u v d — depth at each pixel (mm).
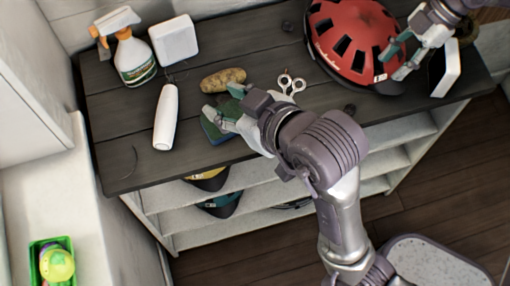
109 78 1117
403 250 1654
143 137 1063
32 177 925
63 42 1118
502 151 2062
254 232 1945
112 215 1193
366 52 1021
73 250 865
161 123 1023
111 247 1086
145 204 1318
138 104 1092
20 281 853
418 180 2018
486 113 2129
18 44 794
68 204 905
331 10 1055
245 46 1145
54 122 842
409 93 1099
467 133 2094
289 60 1131
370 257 708
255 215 1867
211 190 1301
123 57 1008
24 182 921
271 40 1151
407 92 1100
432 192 1998
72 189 916
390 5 1188
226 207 1552
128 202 1179
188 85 1108
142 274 1367
